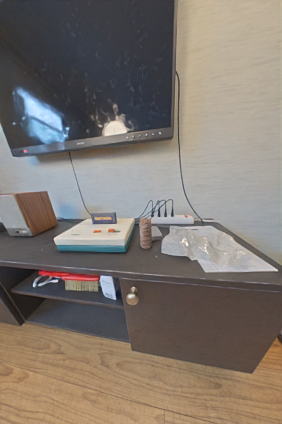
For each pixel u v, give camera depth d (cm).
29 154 57.2
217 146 51.5
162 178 60.1
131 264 29.2
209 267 26.4
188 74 44.9
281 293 22.2
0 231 55.1
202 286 24.7
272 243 62.8
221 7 37.8
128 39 37.4
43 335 52.8
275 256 65.1
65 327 46.7
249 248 32.9
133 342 37.9
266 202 56.2
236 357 31.9
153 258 31.0
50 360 44.9
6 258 34.5
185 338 32.5
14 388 38.6
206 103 47.0
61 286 45.3
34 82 45.8
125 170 61.6
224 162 53.2
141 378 39.6
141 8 34.5
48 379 40.3
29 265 31.7
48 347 48.7
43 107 48.5
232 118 47.4
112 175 63.7
